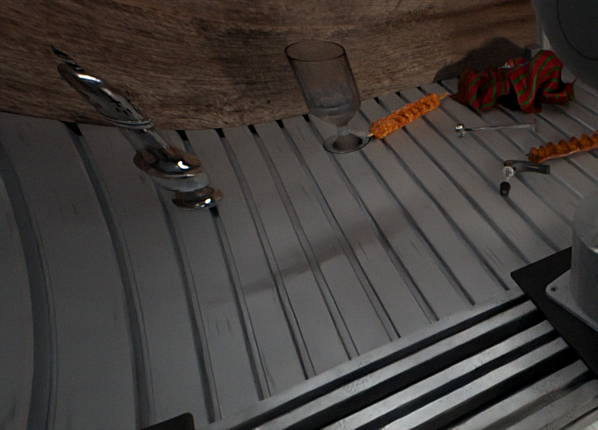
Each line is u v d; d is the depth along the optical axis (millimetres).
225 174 673
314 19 741
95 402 422
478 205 620
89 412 416
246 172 678
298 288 517
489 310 436
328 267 539
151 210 608
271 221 600
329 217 624
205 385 437
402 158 701
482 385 380
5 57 683
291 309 513
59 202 601
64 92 701
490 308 437
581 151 697
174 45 702
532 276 456
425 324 480
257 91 755
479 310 435
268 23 722
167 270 536
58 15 674
